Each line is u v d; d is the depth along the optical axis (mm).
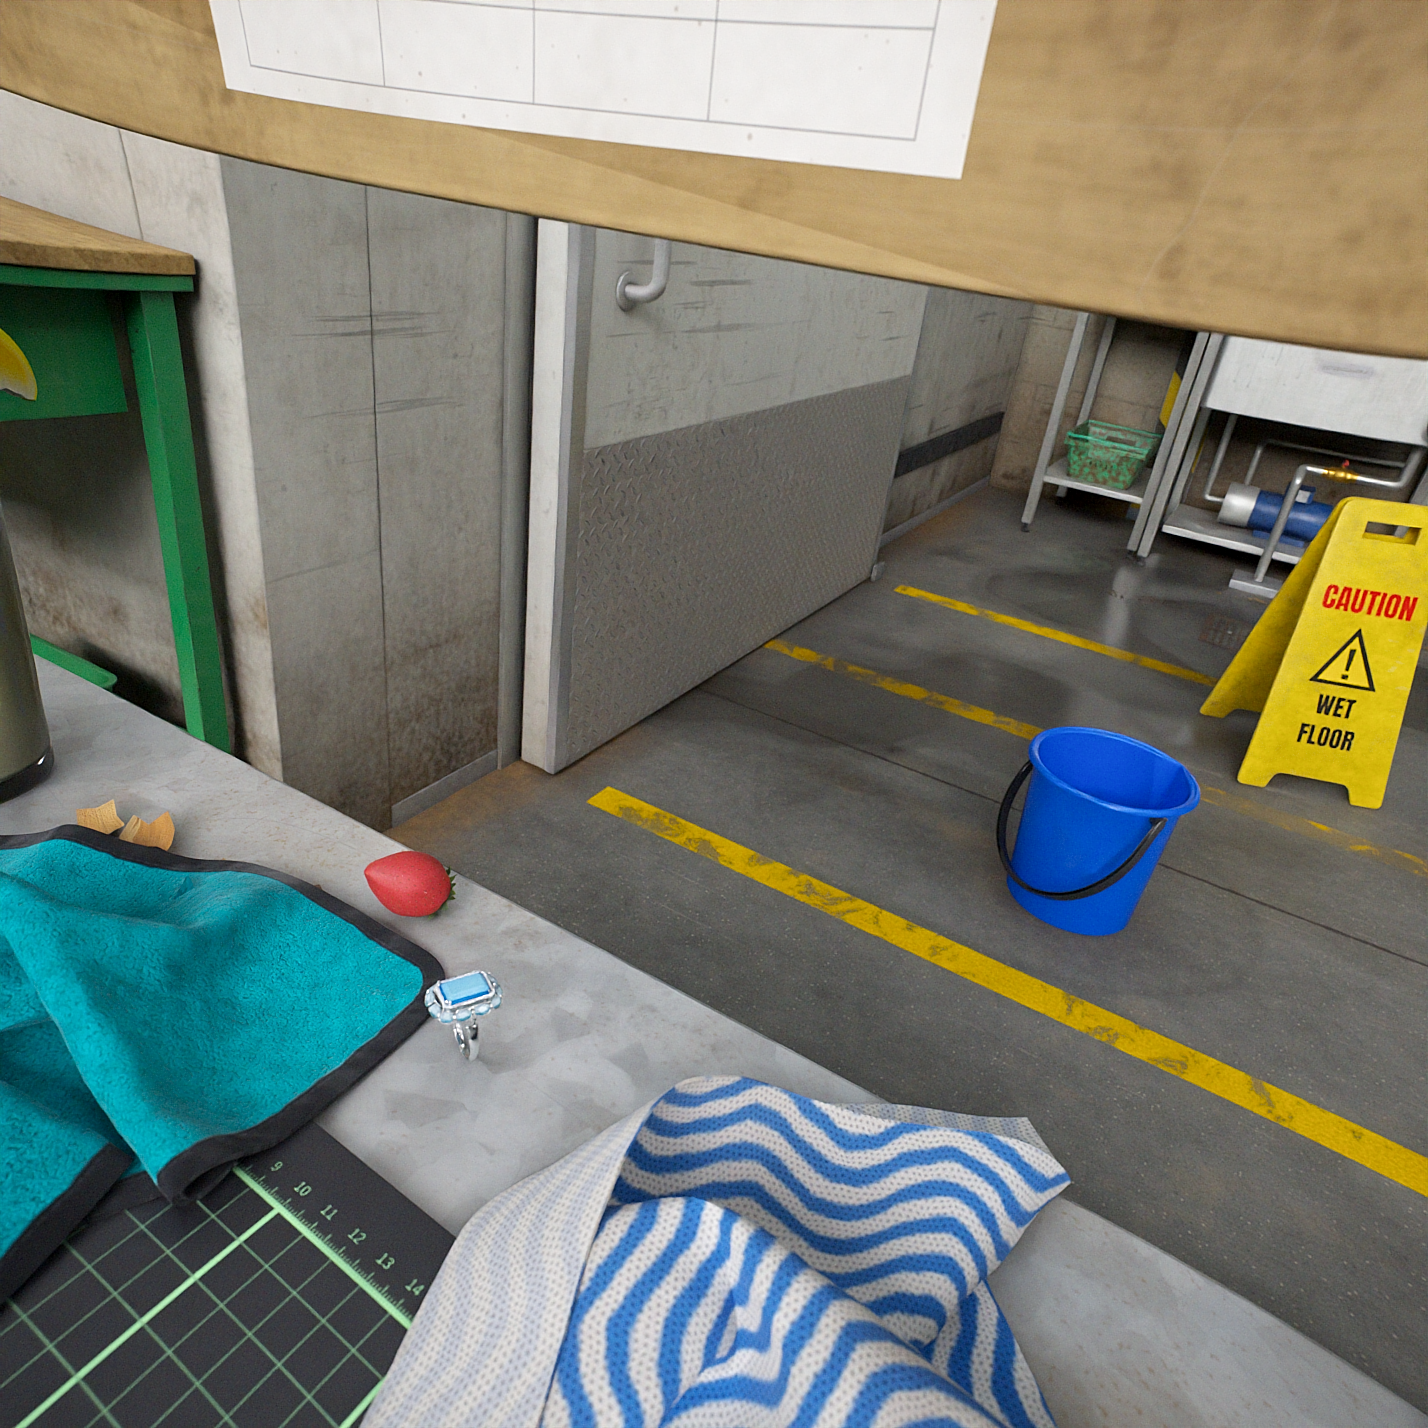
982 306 3556
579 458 1643
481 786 1857
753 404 2104
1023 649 2793
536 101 234
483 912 351
